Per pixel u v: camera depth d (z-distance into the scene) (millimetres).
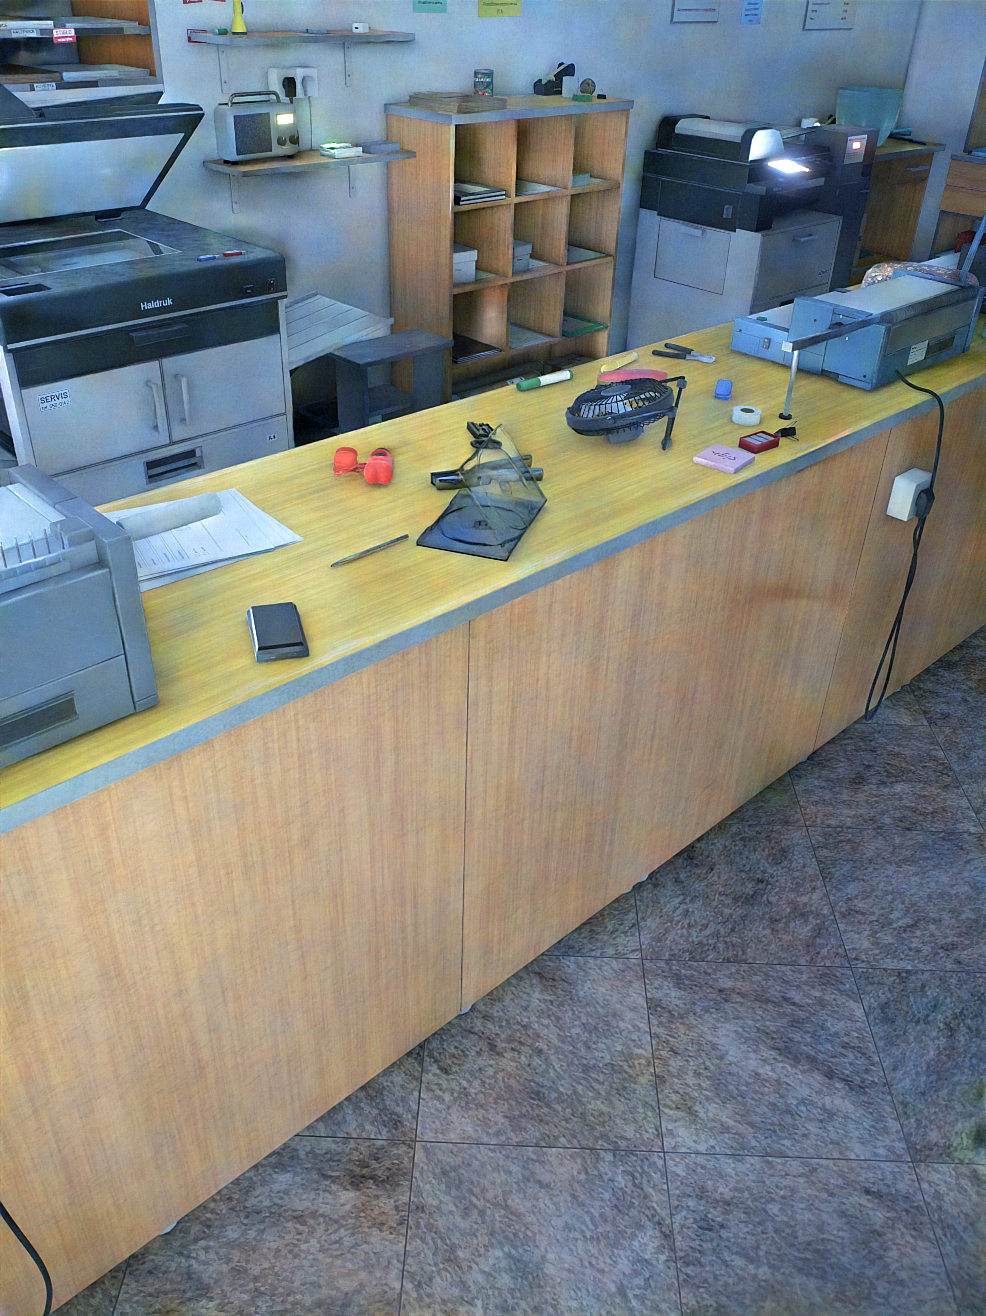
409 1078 1830
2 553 1008
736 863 2291
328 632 1323
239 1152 1574
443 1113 1776
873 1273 1574
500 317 3983
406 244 3787
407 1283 1545
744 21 4655
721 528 1783
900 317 2085
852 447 1991
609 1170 1700
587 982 2013
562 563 1498
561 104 3737
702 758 2102
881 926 2150
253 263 2608
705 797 2190
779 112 5086
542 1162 1708
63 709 1098
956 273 2468
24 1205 1305
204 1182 1545
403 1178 1679
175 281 2489
